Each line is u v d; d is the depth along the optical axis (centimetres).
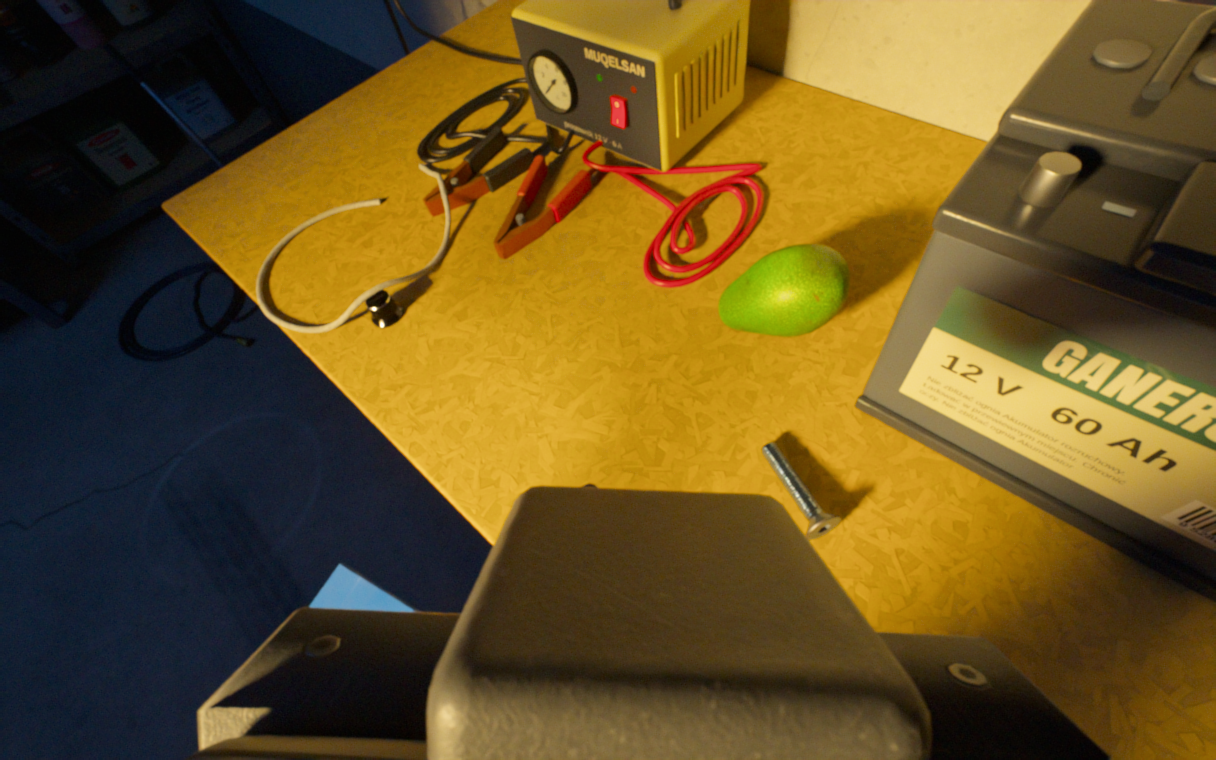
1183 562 31.7
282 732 6.0
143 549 135.6
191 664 119.5
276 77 197.6
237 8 177.0
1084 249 24.0
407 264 54.5
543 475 40.7
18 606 131.9
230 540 134.0
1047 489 34.3
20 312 188.8
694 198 52.4
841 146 55.9
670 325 46.5
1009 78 49.6
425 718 6.0
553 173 59.3
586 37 49.7
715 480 38.8
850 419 40.0
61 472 151.1
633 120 52.6
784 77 63.5
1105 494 31.7
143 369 168.0
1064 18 44.7
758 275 40.4
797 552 5.2
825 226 50.4
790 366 43.0
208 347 169.6
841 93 60.7
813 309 38.7
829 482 37.8
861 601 33.6
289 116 220.3
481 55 73.6
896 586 33.8
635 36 48.0
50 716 117.9
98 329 179.9
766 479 38.4
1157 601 31.9
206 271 187.0
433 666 6.8
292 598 124.4
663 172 56.5
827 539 35.8
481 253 54.0
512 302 50.1
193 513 139.2
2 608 132.2
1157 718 29.2
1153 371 25.3
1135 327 24.5
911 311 31.8
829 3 55.5
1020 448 33.4
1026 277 26.1
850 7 54.4
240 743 5.6
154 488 144.7
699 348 44.9
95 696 118.7
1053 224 24.9
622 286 49.5
